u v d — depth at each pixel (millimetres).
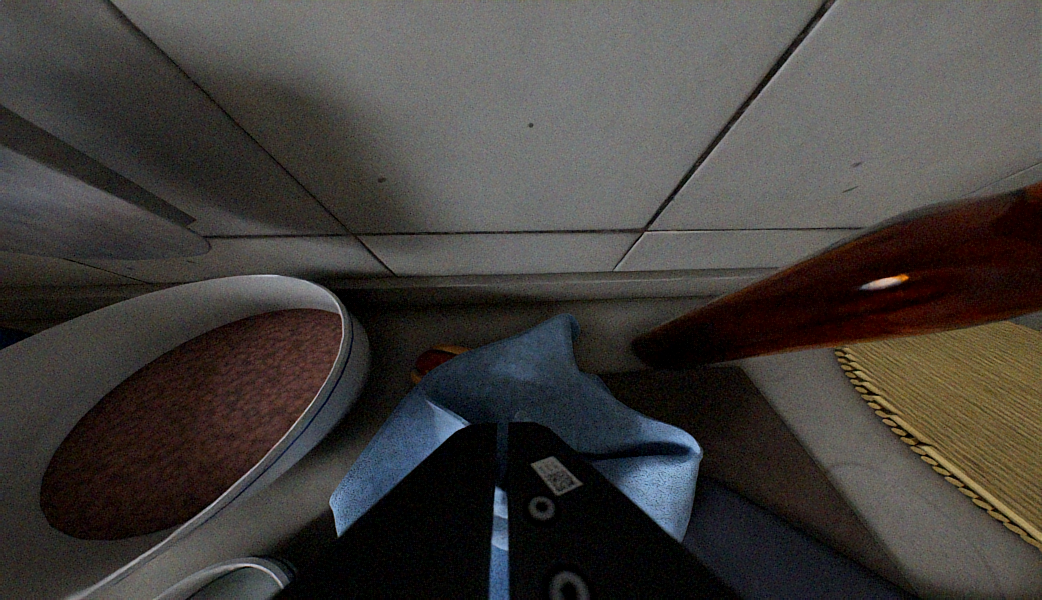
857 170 117
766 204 136
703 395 167
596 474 56
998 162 117
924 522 125
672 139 97
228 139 86
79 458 111
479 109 82
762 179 119
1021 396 166
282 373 141
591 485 52
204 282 146
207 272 169
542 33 65
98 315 128
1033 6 66
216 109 78
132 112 77
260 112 79
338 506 114
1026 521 119
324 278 187
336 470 133
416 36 65
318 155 94
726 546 112
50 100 73
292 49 65
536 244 160
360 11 60
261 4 58
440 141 92
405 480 54
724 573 106
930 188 132
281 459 92
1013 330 210
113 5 57
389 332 200
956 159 114
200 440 116
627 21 64
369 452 131
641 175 112
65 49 63
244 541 113
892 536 121
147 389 133
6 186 64
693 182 118
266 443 117
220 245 142
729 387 171
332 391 107
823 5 64
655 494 103
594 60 72
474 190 115
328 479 130
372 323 206
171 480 106
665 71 75
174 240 88
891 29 69
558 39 67
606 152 100
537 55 70
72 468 109
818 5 64
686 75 76
